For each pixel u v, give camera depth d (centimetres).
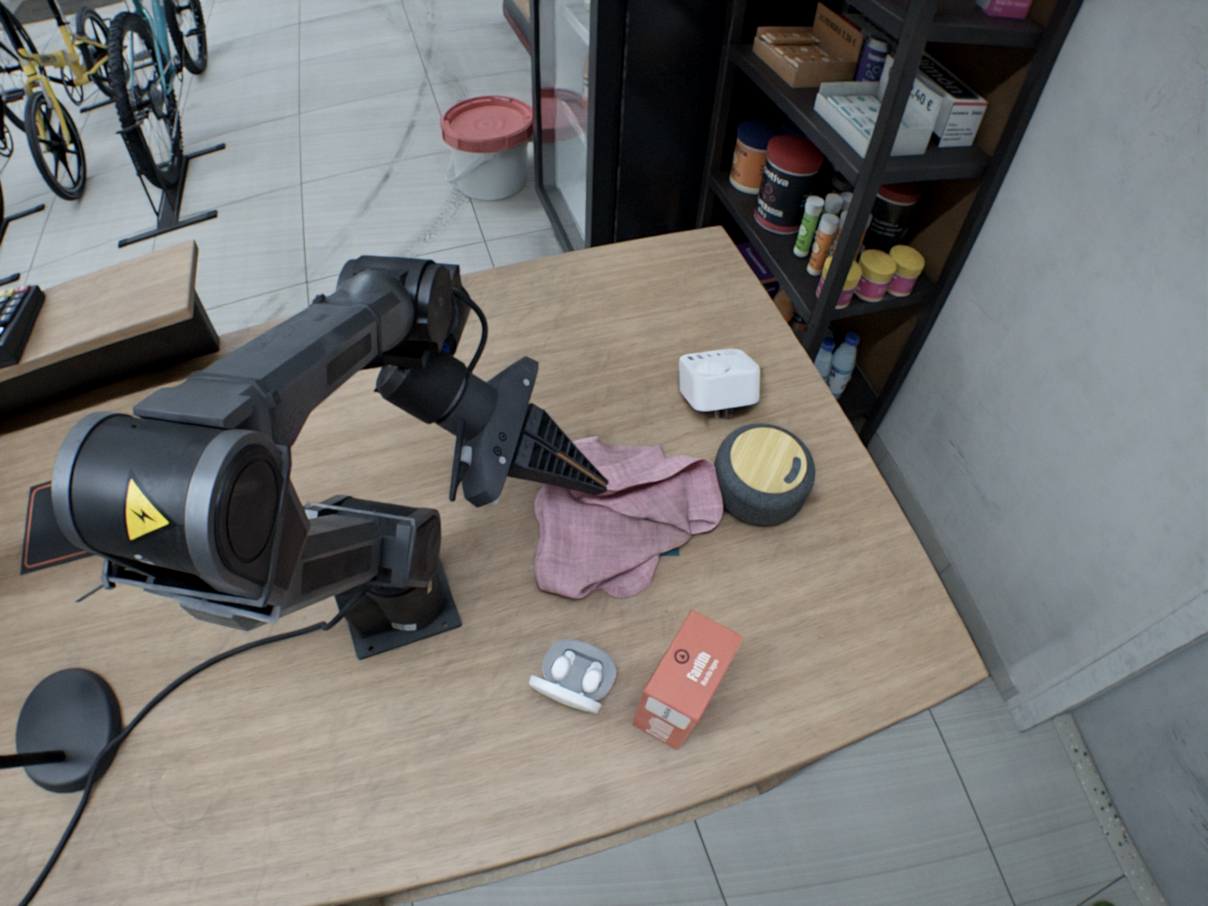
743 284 89.6
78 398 77.7
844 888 128.0
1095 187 95.9
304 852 52.1
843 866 130.7
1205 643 105.7
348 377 38.8
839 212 140.2
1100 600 116.0
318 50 320.1
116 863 49.5
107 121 291.8
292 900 49.7
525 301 86.8
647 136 157.9
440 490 71.9
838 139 114.9
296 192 248.0
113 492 23.9
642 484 71.3
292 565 30.5
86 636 61.1
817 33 130.9
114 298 66.6
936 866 129.4
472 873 53.0
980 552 151.4
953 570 161.8
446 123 227.2
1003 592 145.5
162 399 27.6
